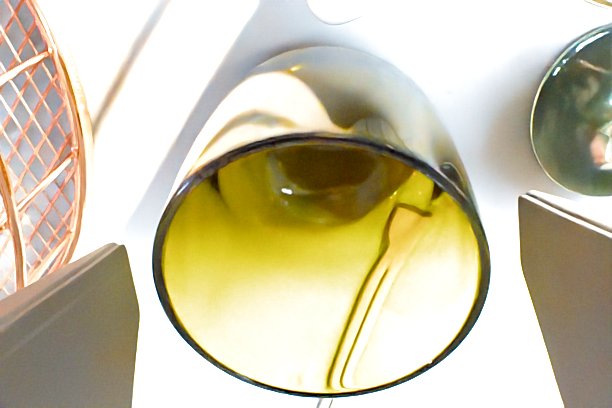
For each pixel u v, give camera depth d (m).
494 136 0.187
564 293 0.061
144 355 0.256
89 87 0.182
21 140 0.194
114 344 0.067
